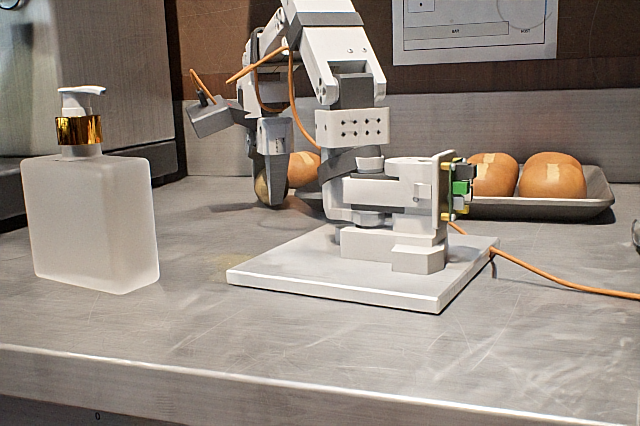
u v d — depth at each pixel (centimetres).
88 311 43.1
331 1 54.5
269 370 33.4
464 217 66.6
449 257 48.3
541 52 83.7
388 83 91.4
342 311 41.3
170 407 34.7
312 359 34.5
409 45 89.2
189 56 101.0
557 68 83.6
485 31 85.5
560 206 61.6
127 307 43.6
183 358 35.2
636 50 80.2
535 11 83.0
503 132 86.2
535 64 84.4
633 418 27.5
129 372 35.2
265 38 61.9
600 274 46.7
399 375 32.2
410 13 88.3
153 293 46.3
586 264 49.2
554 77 84.0
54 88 74.4
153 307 43.4
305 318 40.4
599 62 81.9
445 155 45.5
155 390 34.8
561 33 82.6
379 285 42.5
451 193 44.8
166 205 79.4
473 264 46.6
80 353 36.4
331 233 57.1
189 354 35.7
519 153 86.1
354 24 53.2
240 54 98.1
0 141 78.7
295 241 54.8
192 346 36.8
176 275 50.4
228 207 76.6
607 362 32.8
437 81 89.1
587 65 82.4
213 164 102.0
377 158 48.0
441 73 88.7
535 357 33.7
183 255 56.2
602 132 82.1
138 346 37.0
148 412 35.3
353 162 48.7
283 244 53.9
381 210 47.9
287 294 45.0
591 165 81.3
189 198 83.6
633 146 81.3
